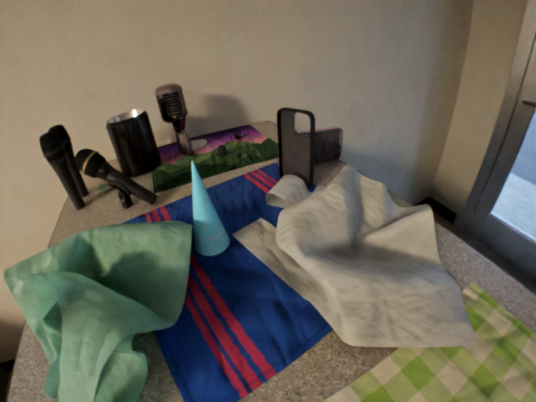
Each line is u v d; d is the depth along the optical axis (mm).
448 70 1181
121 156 562
